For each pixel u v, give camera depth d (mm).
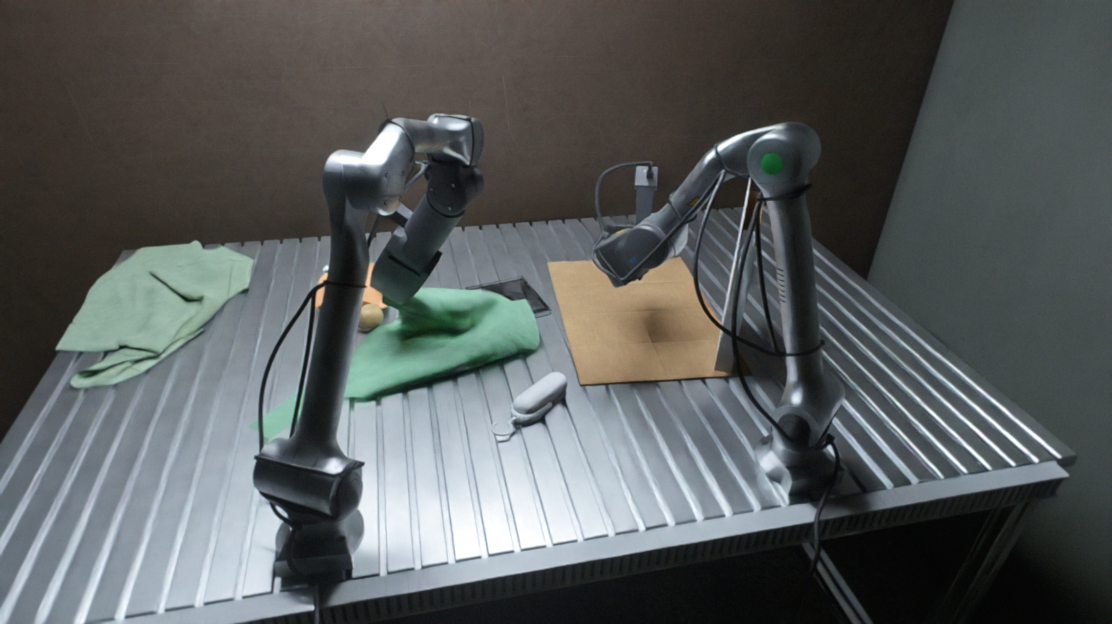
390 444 999
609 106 1649
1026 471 997
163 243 1596
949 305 1789
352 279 776
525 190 1717
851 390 1140
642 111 1673
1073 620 1513
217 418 1035
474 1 1465
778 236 842
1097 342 1407
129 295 1317
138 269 1402
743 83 1690
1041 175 1500
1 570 803
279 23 1410
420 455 982
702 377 1152
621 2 1530
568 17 1523
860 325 1315
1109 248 1367
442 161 1005
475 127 958
